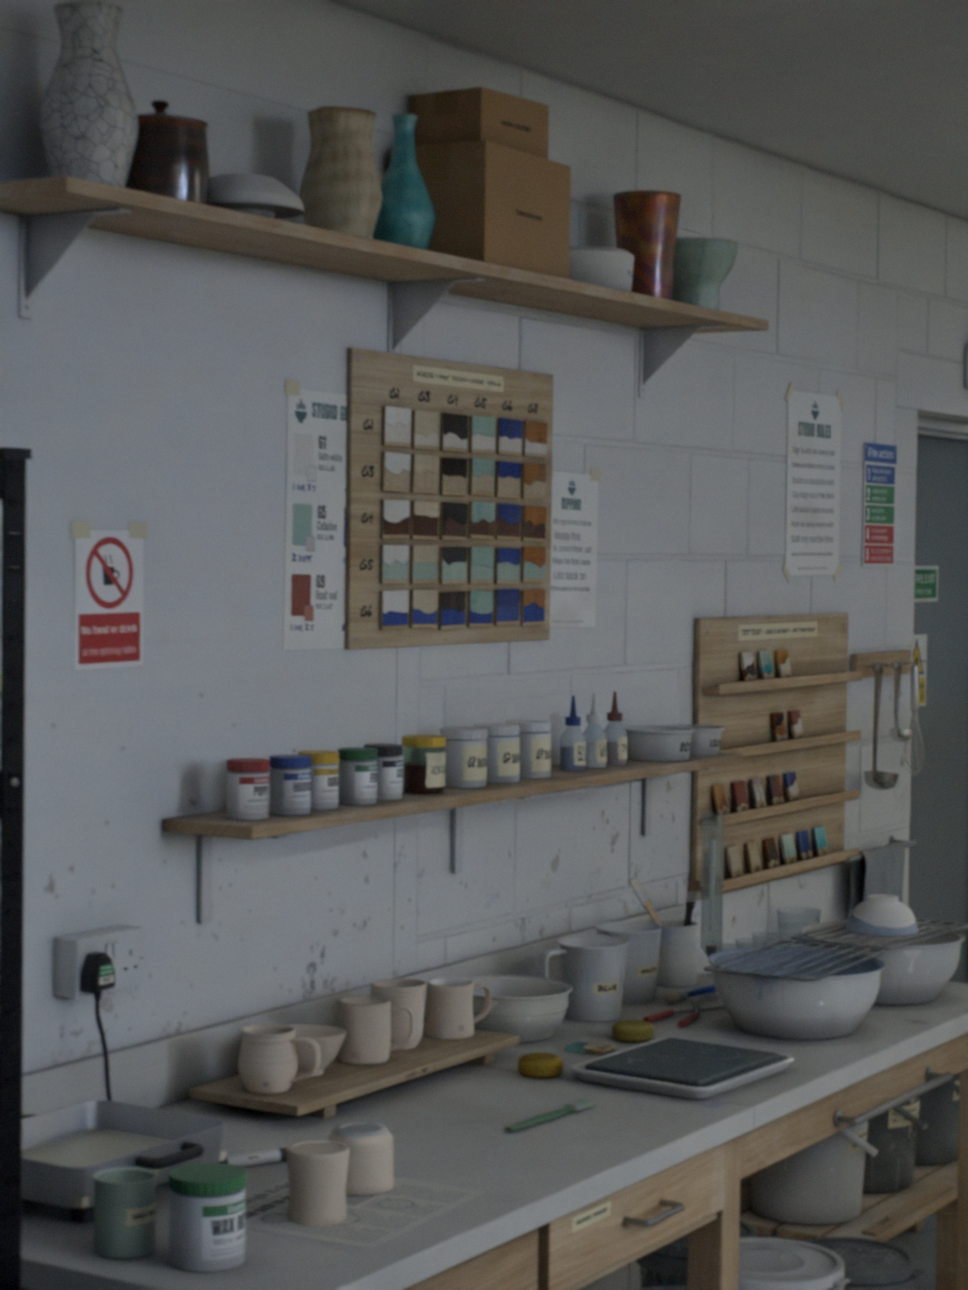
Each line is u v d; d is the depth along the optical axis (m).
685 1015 4.360
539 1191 3.152
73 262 3.408
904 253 6.005
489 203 3.965
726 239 4.707
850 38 4.148
